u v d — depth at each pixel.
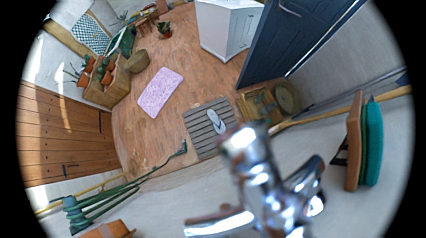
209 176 0.503
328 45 0.301
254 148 0.071
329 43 0.274
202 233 0.069
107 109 1.061
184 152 1.094
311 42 0.436
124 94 1.141
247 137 0.072
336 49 0.236
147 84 1.210
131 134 1.137
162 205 0.288
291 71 1.052
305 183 0.074
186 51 1.265
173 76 1.201
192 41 1.291
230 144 0.075
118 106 1.180
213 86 1.201
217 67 1.230
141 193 0.480
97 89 0.651
